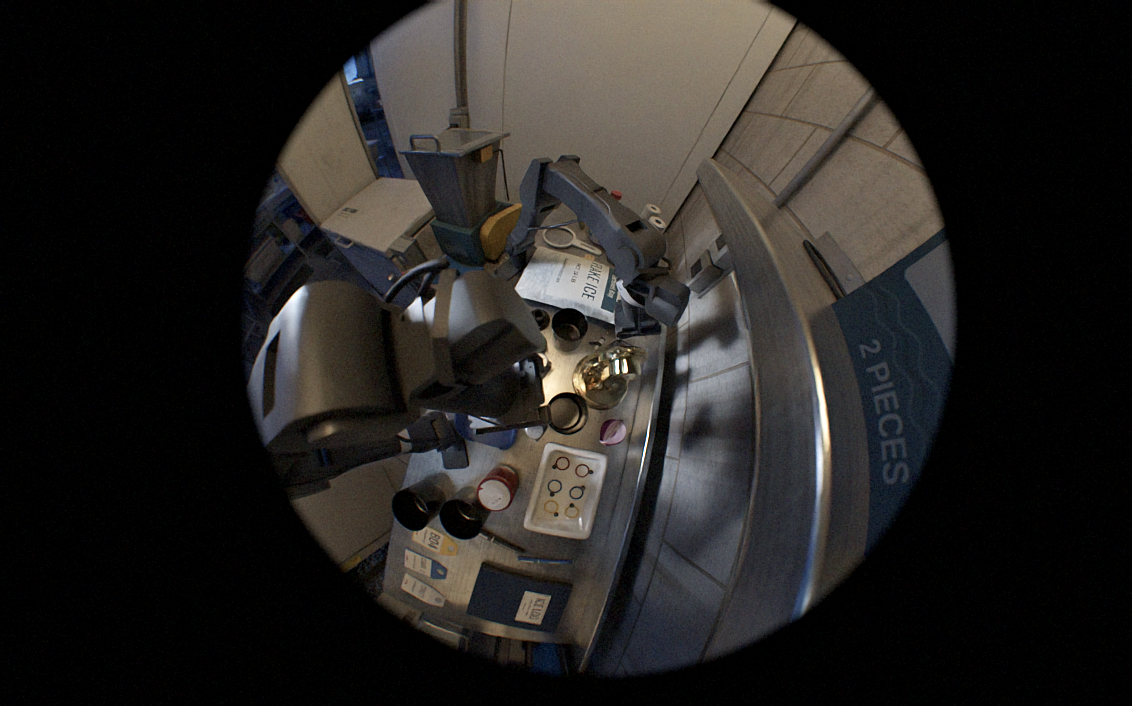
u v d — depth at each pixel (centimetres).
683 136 60.8
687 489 31.0
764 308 7.3
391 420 5.8
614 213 25.7
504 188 101.9
